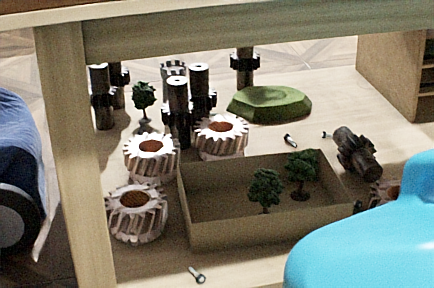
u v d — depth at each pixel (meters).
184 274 1.120
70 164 0.873
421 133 1.524
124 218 1.157
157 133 1.542
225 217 1.253
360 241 0.651
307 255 0.672
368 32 0.910
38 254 1.496
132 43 0.831
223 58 2.458
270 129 1.551
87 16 0.725
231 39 0.864
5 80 2.334
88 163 0.880
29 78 2.342
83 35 0.809
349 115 1.605
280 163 1.340
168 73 1.562
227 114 1.469
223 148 1.398
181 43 0.849
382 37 1.642
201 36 0.851
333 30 0.895
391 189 1.219
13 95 1.663
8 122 1.611
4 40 2.684
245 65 1.658
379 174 1.313
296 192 1.311
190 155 1.456
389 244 0.612
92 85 1.500
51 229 1.578
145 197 1.219
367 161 1.308
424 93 1.532
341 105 1.651
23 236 1.453
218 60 2.442
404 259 0.584
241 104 1.605
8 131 1.562
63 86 0.814
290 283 0.678
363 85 1.751
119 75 1.598
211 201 1.298
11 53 2.556
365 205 1.283
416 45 1.478
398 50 1.569
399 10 0.905
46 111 0.826
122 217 1.147
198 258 1.157
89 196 0.907
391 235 0.643
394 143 1.487
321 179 1.353
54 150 0.856
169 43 0.844
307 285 0.645
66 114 0.835
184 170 1.306
